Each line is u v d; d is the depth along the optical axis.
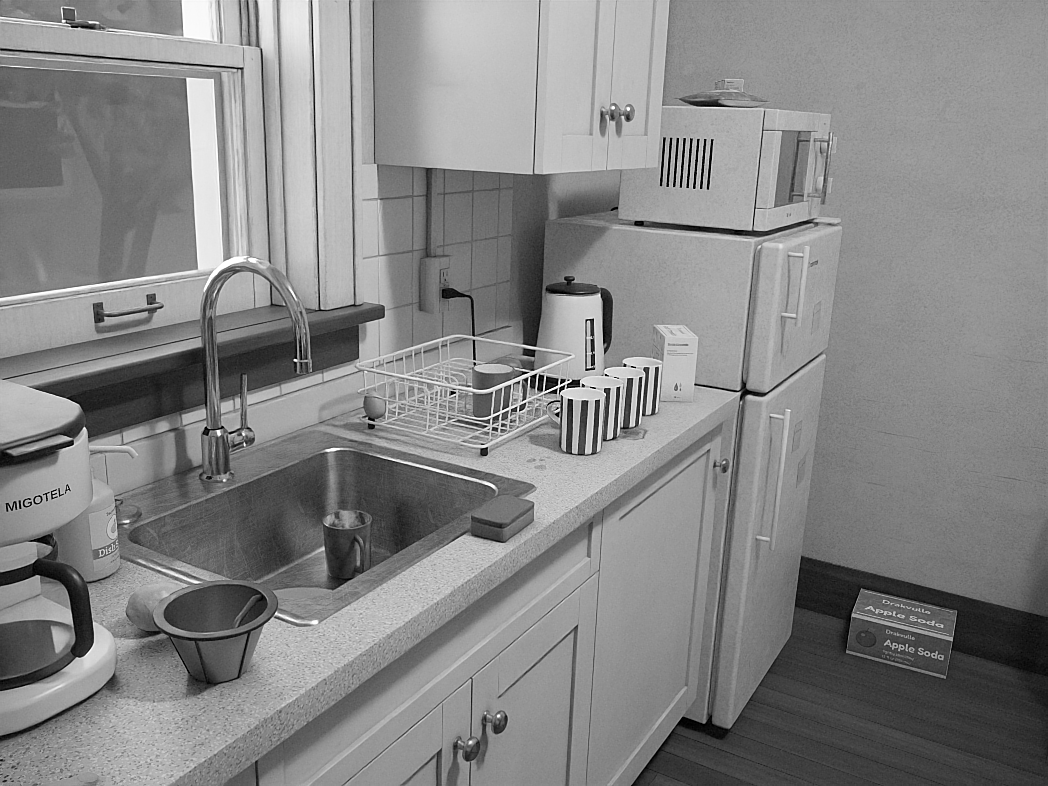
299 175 1.721
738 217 2.105
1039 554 2.678
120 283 1.534
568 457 1.667
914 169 2.622
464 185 2.101
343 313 1.756
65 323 1.453
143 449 1.466
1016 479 2.665
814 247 2.254
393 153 1.811
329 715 1.077
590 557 1.623
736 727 2.444
